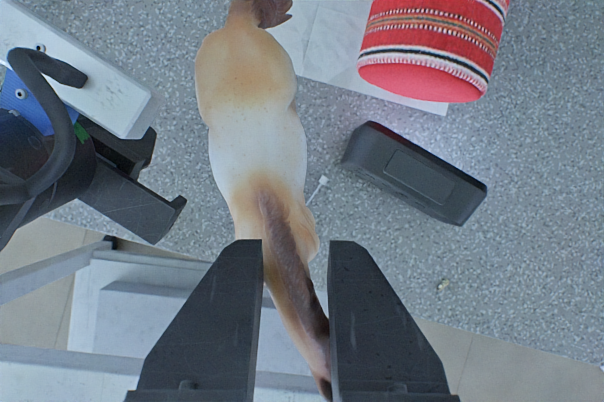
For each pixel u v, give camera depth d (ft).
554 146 1.640
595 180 1.652
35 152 0.667
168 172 1.586
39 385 1.655
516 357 4.766
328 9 1.585
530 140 1.635
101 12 1.554
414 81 1.325
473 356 4.746
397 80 1.354
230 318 0.541
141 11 1.560
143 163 0.926
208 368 0.491
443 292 1.646
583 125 1.641
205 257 1.604
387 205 1.624
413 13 1.272
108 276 3.840
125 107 0.669
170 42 1.568
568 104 1.636
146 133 1.066
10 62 0.518
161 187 1.588
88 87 0.666
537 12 1.617
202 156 1.589
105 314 3.523
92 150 0.809
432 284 1.643
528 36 1.619
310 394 1.698
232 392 0.447
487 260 1.647
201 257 1.604
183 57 1.572
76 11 1.551
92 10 1.553
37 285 2.985
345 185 1.614
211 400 0.441
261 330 3.579
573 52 1.628
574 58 1.629
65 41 0.658
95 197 0.843
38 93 0.524
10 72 0.674
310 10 1.582
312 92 1.596
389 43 1.308
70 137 0.546
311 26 1.585
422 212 1.630
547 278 1.660
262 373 1.832
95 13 1.554
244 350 0.508
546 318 1.666
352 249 0.632
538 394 4.793
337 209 1.617
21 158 0.638
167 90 1.574
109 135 0.944
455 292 1.647
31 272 2.898
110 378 1.664
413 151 1.368
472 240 1.642
